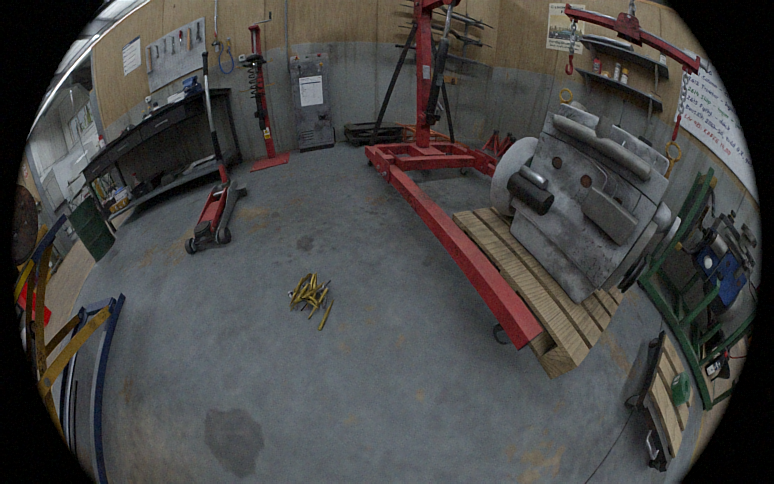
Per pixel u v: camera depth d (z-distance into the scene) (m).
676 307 0.484
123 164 1.054
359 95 1.972
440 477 0.323
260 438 0.367
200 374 0.461
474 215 0.924
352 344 0.627
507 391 0.495
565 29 0.812
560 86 1.330
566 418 0.376
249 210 1.180
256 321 0.653
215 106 1.402
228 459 0.284
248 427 0.383
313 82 1.526
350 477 0.325
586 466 0.208
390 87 1.252
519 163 0.652
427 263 0.893
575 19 0.203
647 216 0.266
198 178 1.736
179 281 0.733
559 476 0.227
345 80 1.796
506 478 0.284
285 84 1.597
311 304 0.727
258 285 0.770
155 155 1.310
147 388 0.330
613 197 0.369
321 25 1.250
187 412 0.345
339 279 0.817
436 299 0.761
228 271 0.811
